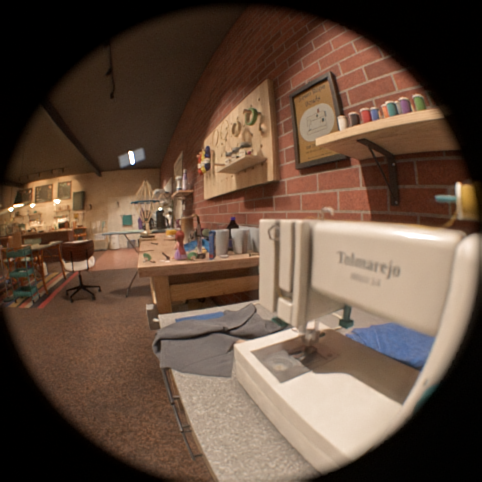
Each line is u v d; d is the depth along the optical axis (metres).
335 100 0.597
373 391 0.185
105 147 4.531
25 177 4.668
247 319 0.578
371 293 0.160
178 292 0.891
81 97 2.023
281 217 1.040
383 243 0.148
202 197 2.292
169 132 4.355
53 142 3.158
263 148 1.058
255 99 1.067
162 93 2.615
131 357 1.413
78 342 1.444
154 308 0.846
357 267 0.175
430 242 0.108
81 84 1.706
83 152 4.346
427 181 0.382
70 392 0.831
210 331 0.494
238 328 0.532
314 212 0.829
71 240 5.238
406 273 0.128
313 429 0.154
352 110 0.564
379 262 0.153
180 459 0.588
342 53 0.498
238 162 1.094
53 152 3.703
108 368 1.213
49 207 6.124
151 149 5.428
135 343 1.626
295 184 0.919
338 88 0.586
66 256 2.181
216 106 1.771
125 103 2.665
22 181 4.945
